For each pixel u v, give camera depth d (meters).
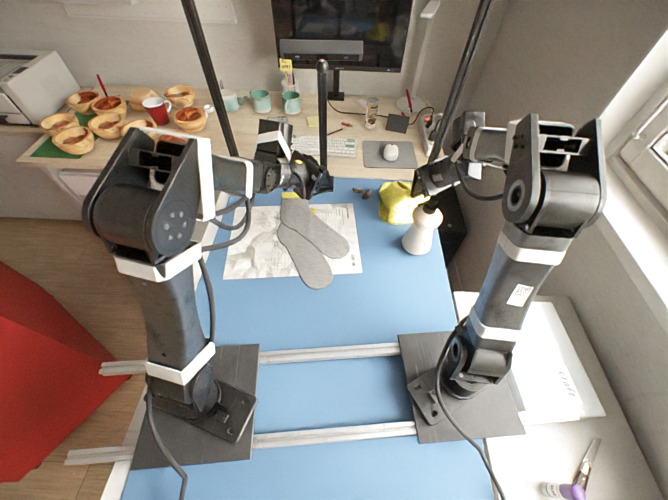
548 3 1.041
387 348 0.602
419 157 1.300
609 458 0.643
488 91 1.448
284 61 1.279
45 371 1.014
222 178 0.386
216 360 0.571
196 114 1.400
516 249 0.358
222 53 1.501
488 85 1.451
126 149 0.310
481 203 1.469
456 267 1.726
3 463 1.043
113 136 1.304
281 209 0.841
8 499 1.146
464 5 1.310
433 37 1.411
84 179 1.326
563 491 0.551
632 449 0.653
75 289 1.682
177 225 0.310
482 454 0.482
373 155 1.294
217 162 0.368
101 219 0.283
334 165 1.253
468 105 1.668
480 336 0.431
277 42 1.227
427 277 0.724
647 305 0.666
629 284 0.709
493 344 0.433
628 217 0.753
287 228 0.800
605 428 0.676
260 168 0.489
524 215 0.328
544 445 0.654
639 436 0.671
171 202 0.294
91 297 1.655
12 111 1.350
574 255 0.878
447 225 1.545
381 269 0.734
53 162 1.221
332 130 1.407
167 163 0.353
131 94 1.437
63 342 1.039
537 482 0.615
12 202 1.792
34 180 1.639
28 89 1.346
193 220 0.334
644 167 0.784
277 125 0.550
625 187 0.821
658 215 0.735
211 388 0.473
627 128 0.825
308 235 0.784
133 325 1.566
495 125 1.367
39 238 1.887
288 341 0.623
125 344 1.507
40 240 1.878
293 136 1.326
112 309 1.616
